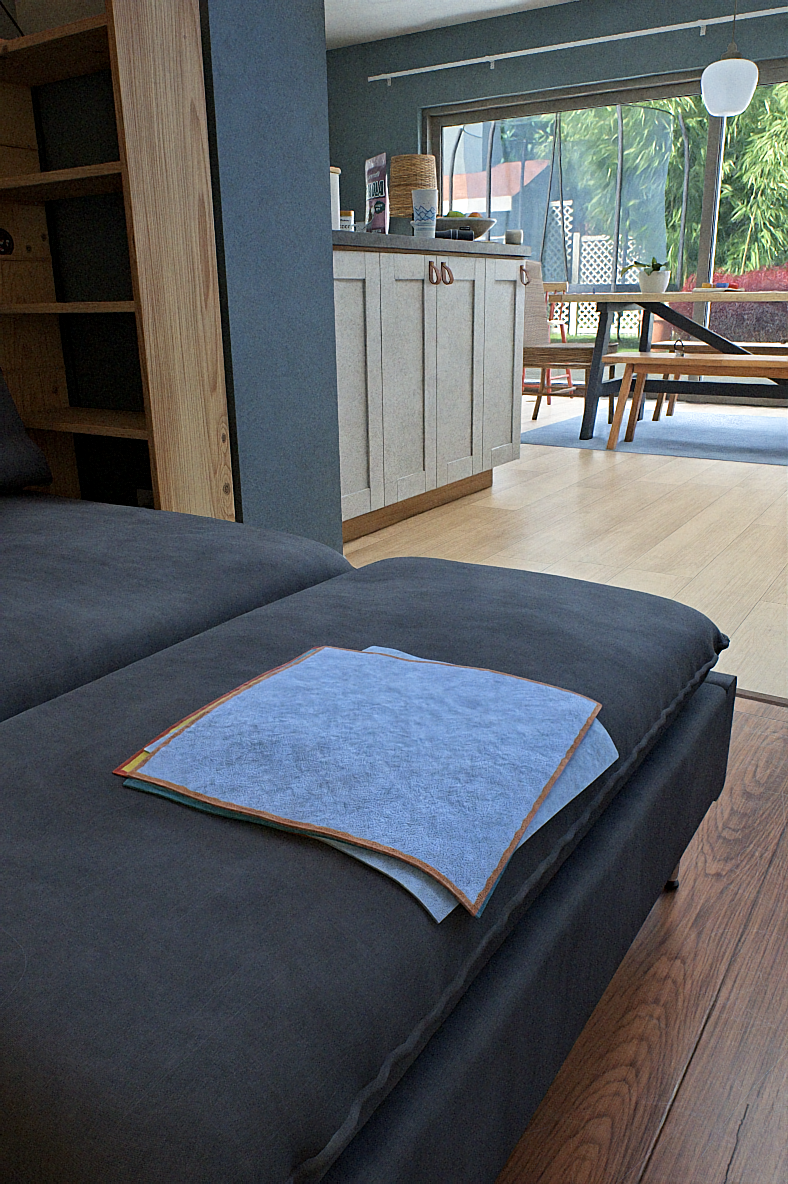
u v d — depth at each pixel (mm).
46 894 524
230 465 1772
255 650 879
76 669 917
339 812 587
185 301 1605
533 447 4479
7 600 1037
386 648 877
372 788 609
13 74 1688
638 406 4486
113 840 579
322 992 462
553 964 650
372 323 2628
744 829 1280
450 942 529
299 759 648
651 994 981
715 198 5735
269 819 590
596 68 5836
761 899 1132
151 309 1543
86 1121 388
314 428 1977
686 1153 797
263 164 1711
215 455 1732
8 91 1761
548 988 652
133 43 1422
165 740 678
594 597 1025
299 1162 415
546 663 833
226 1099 403
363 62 6742
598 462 4059
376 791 606
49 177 1566
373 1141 487
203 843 578
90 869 549
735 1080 871
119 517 1425
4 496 1616
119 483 2016
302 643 896
